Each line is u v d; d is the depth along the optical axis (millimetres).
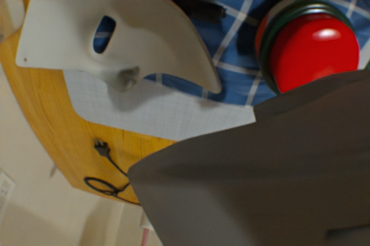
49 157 496
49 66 155
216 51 169
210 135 52
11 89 290
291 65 115
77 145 402
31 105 319
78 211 761
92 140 374
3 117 281
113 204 1538
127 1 103
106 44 174
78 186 650
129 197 621
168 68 162
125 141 357
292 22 107
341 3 104
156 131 268
